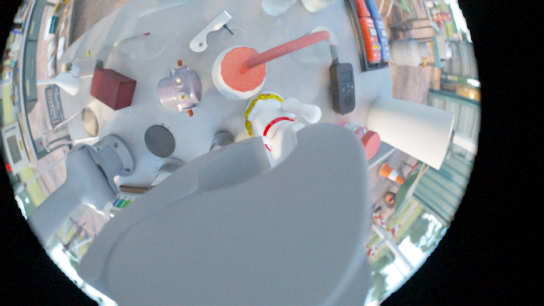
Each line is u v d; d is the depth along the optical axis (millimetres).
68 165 112
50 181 1056
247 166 83
